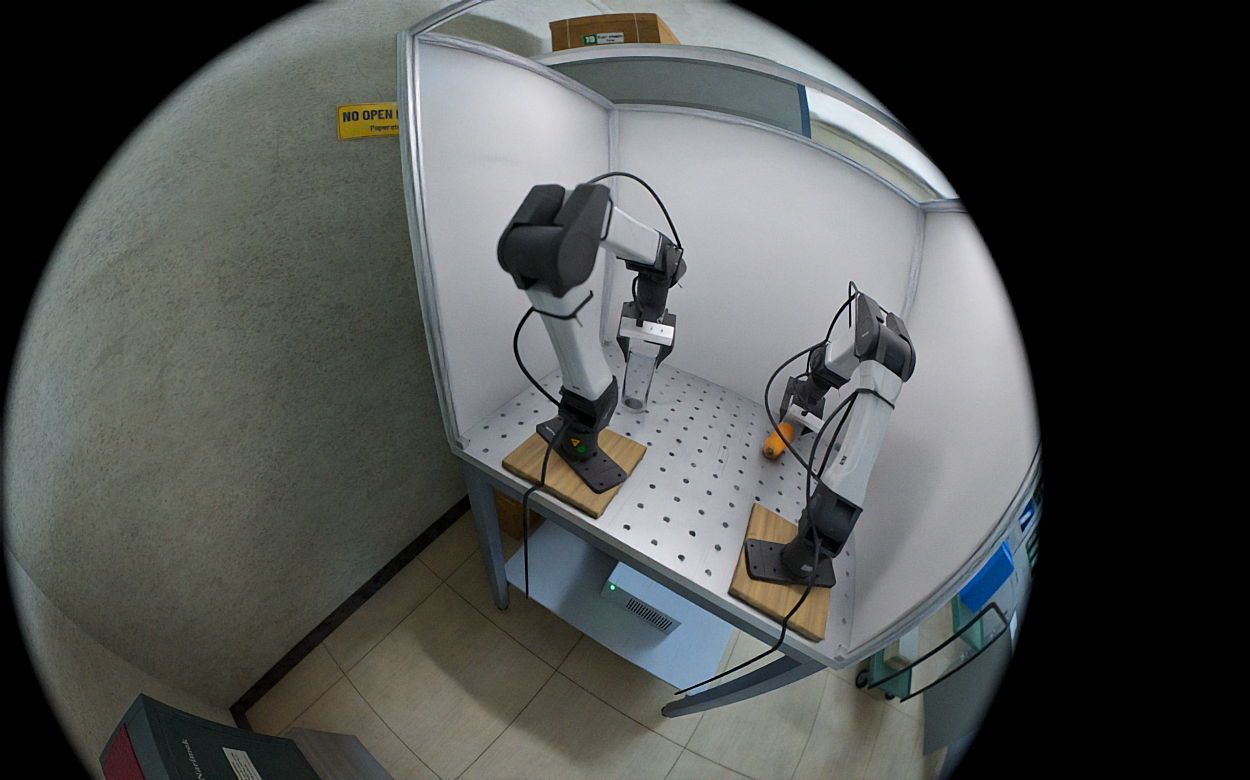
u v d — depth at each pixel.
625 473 0.539
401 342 0.896
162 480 0.448
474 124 0.291
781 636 0.321
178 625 0.542
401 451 1.108
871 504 0.399
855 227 0.269
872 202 0.181
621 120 0.445
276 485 0.756
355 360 0.803
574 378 0.448
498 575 1.024
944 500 0.164
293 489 0.810
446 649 1.144
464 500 1.553
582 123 0.416
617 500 0.535
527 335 0.683
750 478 0.558
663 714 0.911
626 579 0.958
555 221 0.250
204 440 0.527
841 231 0.308
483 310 0.546
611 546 0.524
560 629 1.195
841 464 0.299
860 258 0.311
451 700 1.004
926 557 0.182
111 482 0.308
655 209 0.599
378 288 0.740
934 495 0.193
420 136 0.245
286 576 0.889
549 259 0.262
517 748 0.880
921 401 0.252
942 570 0.136
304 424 0.761
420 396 1.063
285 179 0.363
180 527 0.521
